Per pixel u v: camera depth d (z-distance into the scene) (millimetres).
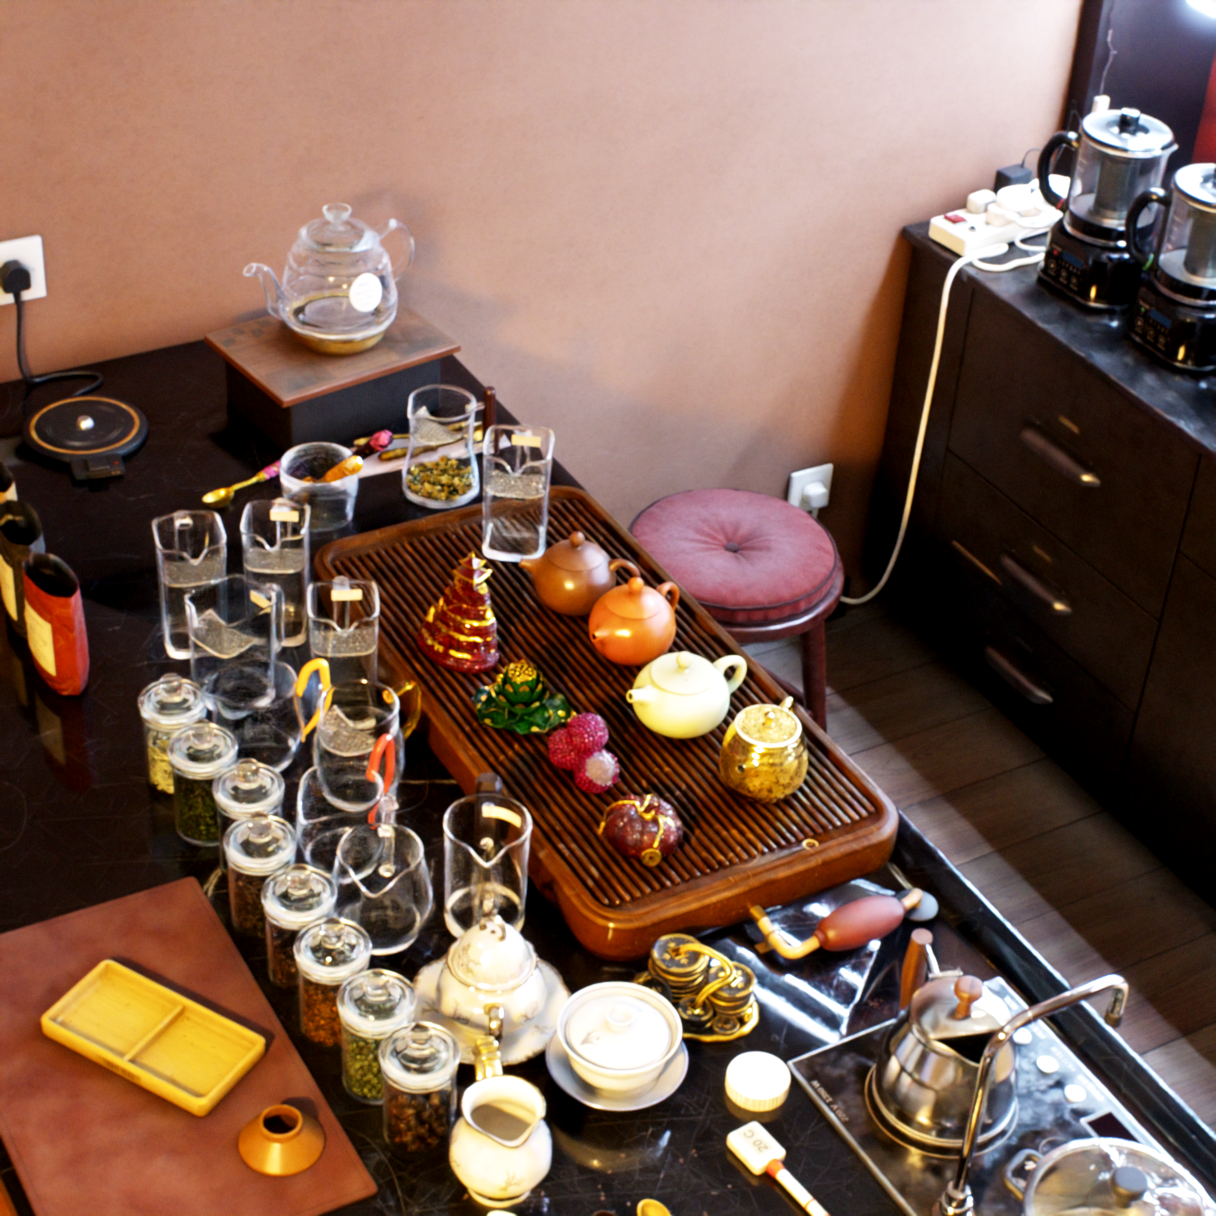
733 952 2235
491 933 2079
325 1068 2081
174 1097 2021
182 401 3011
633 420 3641
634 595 2479
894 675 4012
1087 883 3599
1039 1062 2121
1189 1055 3307
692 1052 2124
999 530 3701
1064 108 3739
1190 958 3472
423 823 2362
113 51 2851
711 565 3398
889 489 3955
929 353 3748
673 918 2200
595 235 3398
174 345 3136
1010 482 3643
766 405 3771
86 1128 2001
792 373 3760
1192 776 3425
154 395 3019
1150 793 3525
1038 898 3564
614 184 3364
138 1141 1993
